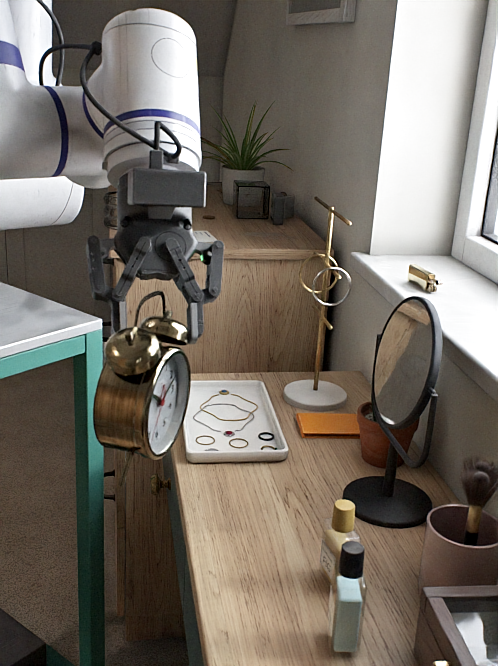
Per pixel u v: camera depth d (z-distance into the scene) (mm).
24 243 3370
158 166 730
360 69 1511
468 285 1303
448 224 1469
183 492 1074
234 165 1960
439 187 1441
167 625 1884
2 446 2726
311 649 808
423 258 1460
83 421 1270
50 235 3376
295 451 1200
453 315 1147
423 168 1423
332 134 1699
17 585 2049
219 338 1655
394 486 1064
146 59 800
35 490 2475
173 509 1206
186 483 1097
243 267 1611
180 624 1890
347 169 1595
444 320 1123
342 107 1627
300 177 1982
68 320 1217
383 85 1387
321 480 1124
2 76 838
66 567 2127
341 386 1442
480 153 1377
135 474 1732
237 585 897
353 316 1564
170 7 2918
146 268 786
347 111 1593
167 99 794
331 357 1720
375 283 1343
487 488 834
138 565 1813
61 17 2921
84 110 872
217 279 800
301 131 1968
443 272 1373
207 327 1642
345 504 874
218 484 1099
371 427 1139
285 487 1101
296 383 1411
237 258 1590
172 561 1825
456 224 1461
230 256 1585
